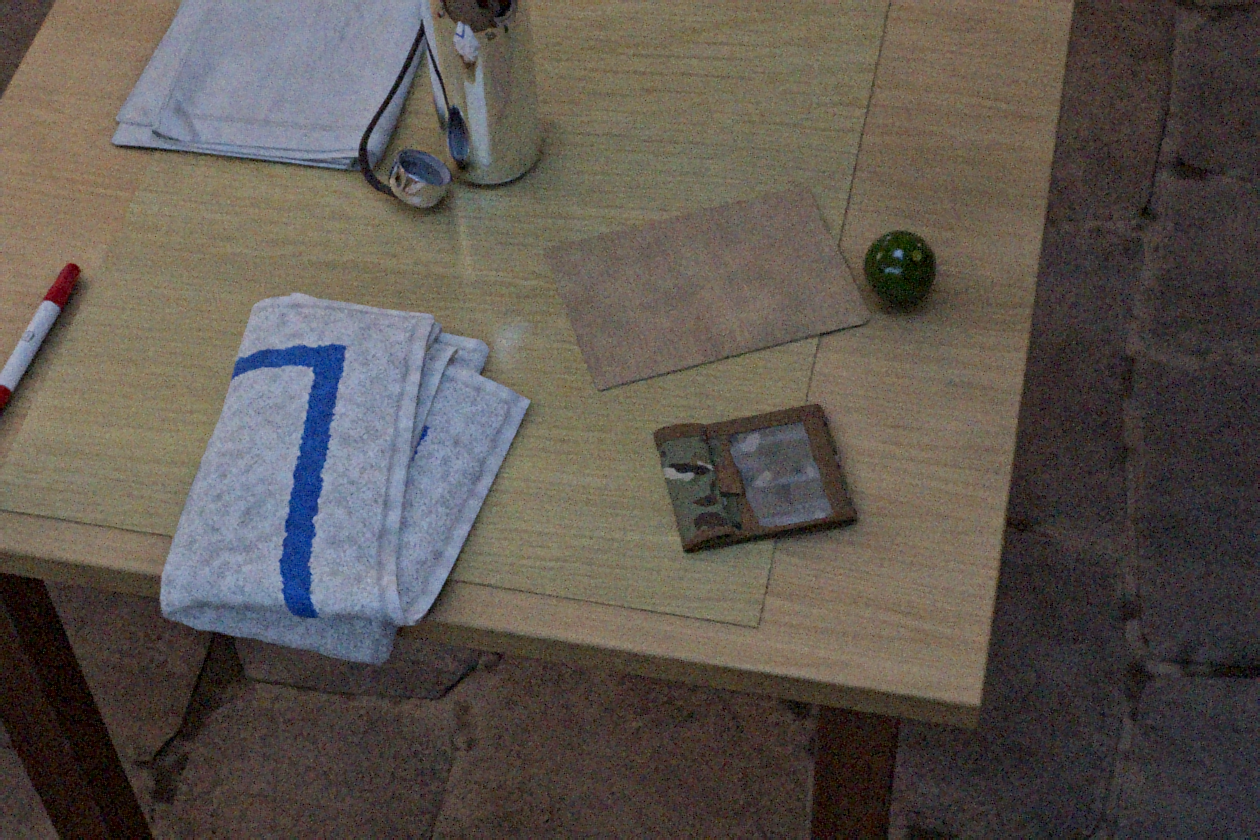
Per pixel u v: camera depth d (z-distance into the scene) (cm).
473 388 143.5
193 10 169.9
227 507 136.5
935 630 132.3
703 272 151.1
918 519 137.5
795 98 161.6
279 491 137.1
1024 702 212.5
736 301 149.3
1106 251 248.8
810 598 134.2
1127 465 230.1
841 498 137.7
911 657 131.2
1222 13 272.9
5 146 162.6
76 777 174.3
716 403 144.0
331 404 141.3
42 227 157.2
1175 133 260.1
